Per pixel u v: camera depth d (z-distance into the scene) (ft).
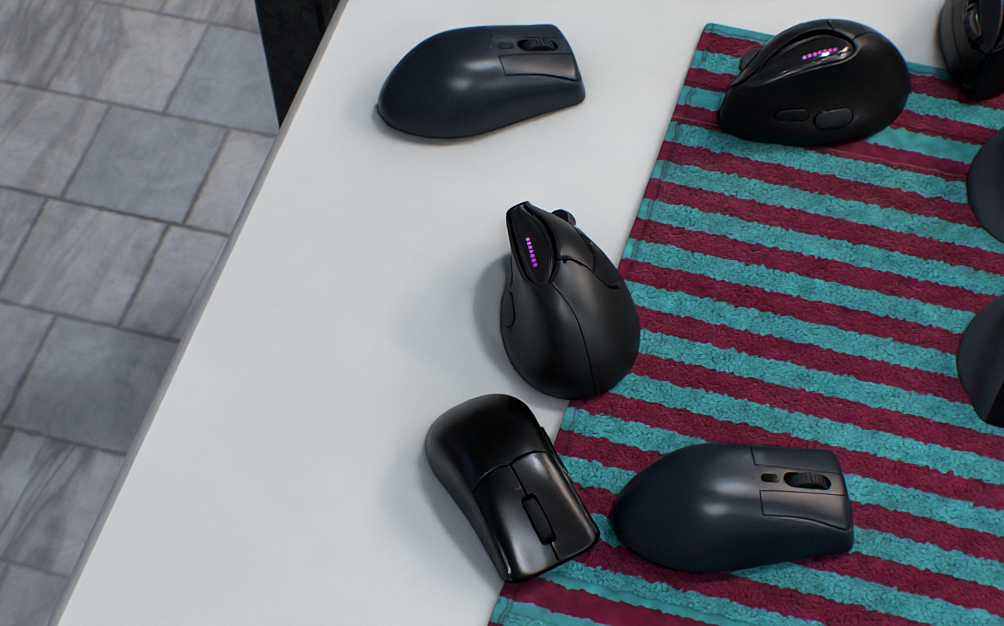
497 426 3.777
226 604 3.751
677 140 4.298
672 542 3.677
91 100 8.337
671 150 4.284
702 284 4.088
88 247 7.915
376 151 4.335
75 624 3.742
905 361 3.964
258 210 4.261
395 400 3.982
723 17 4.504
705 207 4.196
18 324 7.725
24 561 7.153
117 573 3.797
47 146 8.211
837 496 3.710
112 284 7.810
